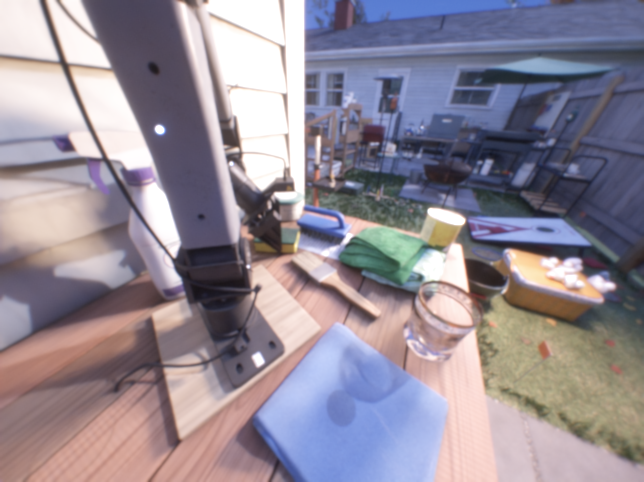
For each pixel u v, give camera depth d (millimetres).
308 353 281
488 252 2050
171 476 185
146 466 189
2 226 250
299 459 193
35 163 264
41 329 310
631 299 1568
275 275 419
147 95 149
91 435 205
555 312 1396
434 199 3286
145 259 307
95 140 152
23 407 220
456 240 2236
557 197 3172
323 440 207
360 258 431
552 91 4265
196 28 149
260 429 206
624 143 2267
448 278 434
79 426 210
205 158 185
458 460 202
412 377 262
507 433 863
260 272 409
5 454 189
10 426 206
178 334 291
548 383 1041
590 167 2703
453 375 270
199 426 213
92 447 197
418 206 3020
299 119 727
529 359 1145
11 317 275
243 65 484
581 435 851
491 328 1309
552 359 1149
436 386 258
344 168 4087
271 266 443
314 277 400
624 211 2093
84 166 304
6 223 252
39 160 259
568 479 751
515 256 1490
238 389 238
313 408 229
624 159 2255
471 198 3412
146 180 271
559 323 1361
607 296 1581
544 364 1123
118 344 285
